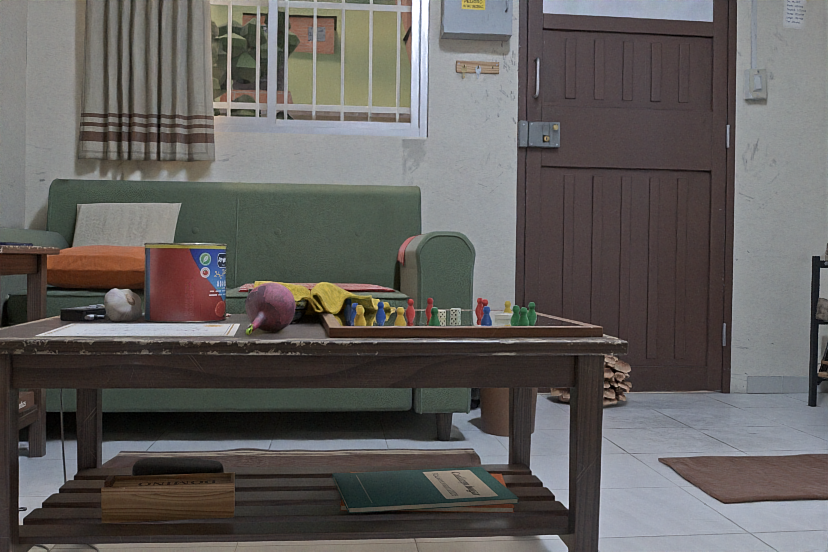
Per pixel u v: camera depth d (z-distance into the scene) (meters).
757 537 1.556
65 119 2.996
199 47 2.937
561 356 1.152
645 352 3.262
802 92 3.285
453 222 3.152
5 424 1.067
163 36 2.920
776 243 3.289
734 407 2.966
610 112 3.208
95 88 2.923
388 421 2.648
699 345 3.284
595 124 3.203
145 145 2.988
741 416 2.792
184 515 1.196
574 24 3.185
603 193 3.228
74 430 2.436
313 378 1.118
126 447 2.232
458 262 2.309
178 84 2.937
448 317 1.378
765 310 3.291
